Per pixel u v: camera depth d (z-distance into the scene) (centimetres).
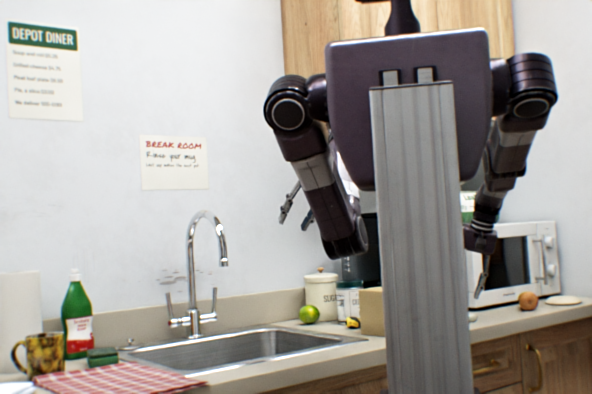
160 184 192.4
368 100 116.9
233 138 208.2
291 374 140.5
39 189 172.3
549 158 238.0
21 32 172.2
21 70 171.5
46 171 173.7
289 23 218.6
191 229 186.4
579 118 228.4
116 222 184.0
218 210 203.3
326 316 206.8
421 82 114.5
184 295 194.7
